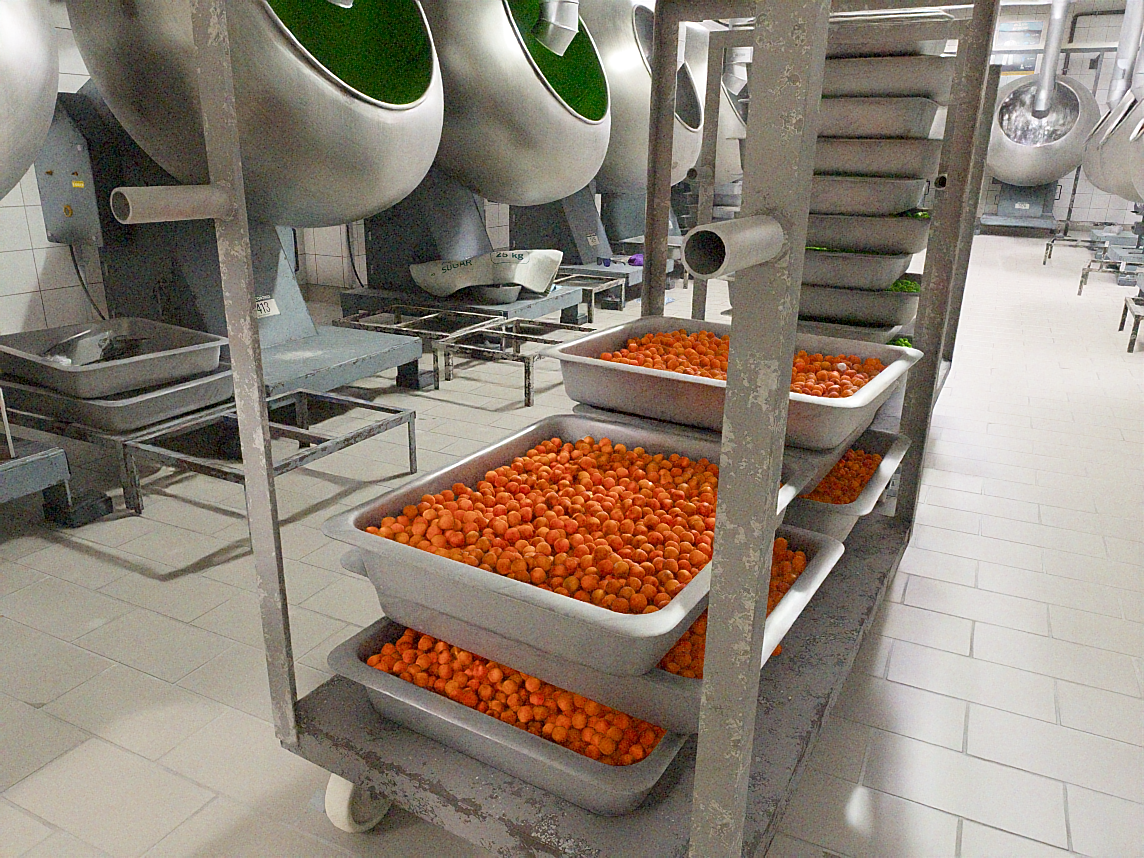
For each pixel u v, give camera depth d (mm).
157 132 2286
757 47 572
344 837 1164
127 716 1399
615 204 6556
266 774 1277
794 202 588
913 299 2171
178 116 2216
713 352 1625
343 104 2363
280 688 1072
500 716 1004
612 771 879
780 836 1179
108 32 2151
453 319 3908
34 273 3550
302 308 3201
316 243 4879
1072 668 1578
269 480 972
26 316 3548
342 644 1097
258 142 2266
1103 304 5479
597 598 931
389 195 2663
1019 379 3607
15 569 1868
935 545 2064
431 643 1127
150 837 1158
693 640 1024
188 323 2849
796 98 569
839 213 2165
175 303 2841
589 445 1358
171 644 1601
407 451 2630
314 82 2288
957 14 10723
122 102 2271
